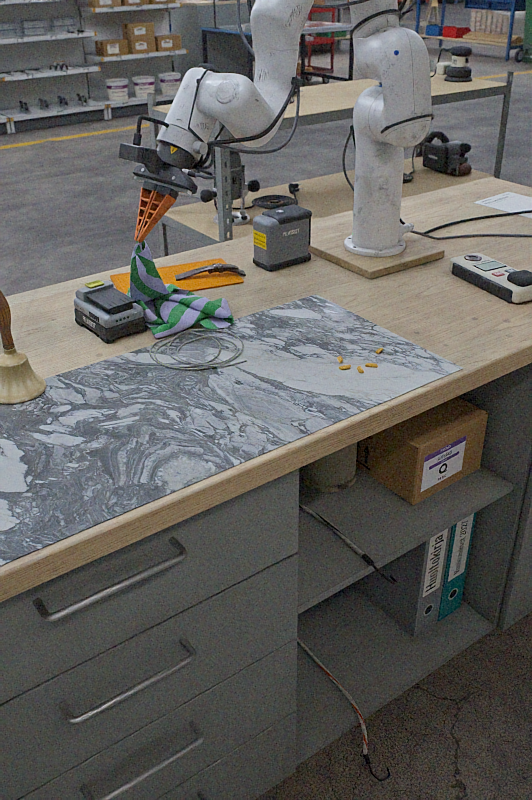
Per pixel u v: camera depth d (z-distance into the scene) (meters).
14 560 0.795
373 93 1.385
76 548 0.823
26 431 1.007
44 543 0.815
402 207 1.849
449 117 7.436
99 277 1.480
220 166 2.536
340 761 1.555
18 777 0.968
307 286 1.425
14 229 4.593
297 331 1.256
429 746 1.581
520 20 12.936
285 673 1.243
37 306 1.364
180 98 1.179
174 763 1.163
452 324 1.275
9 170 5.859
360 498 1.495
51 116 7.253
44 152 6.369
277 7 1.136
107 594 0.873
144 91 7.726
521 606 1.717
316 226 1.731
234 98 1.123
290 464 0.977
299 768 1.543
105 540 0.843
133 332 1.252
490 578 1.675
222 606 1.070
